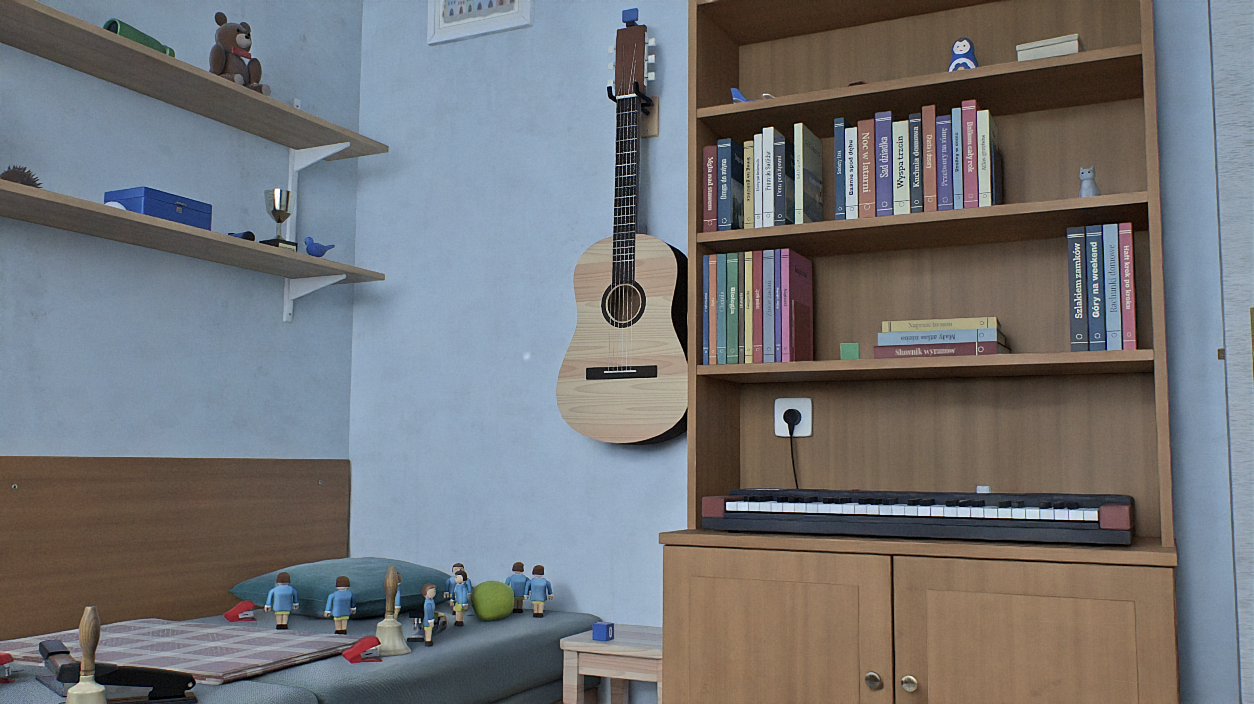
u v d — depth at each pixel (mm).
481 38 2941
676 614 2115
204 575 2529
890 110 2276
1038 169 2262
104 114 2355
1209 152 2133
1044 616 1819
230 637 2099
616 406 2494
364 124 3097
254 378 2716
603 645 2272
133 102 2423
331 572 2473
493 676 2151
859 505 2034
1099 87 2128
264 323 2752
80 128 2302
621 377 2488
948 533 1949
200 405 2561
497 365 2825
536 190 2820
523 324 2801
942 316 2323
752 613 2044
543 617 2516
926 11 2383
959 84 2118
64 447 2242
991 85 2122
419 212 2982
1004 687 1837
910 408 2336
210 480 2555
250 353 2707
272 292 2781
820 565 1997
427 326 2936
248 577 2649
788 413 2417
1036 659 1818
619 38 2613
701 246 2334
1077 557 1803
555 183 2796
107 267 2348
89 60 2224
